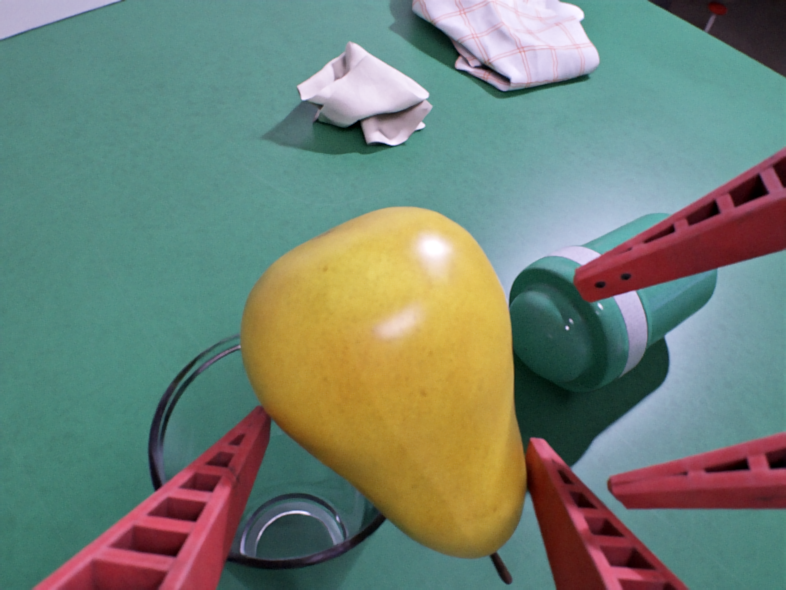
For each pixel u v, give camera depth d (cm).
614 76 65.5
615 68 66.7
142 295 40.7
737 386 42.0
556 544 13.4
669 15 77.4
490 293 13.8
